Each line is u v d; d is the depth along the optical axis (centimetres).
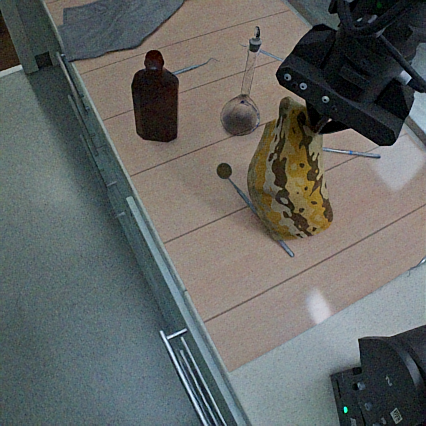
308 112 38.7
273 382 45.7
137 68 70.3
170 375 127.8
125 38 71.5
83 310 137.9
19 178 164.0
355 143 62.9
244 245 54.1
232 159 61.0
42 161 168.3
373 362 34.2
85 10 78.3
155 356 130.7
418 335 31.9
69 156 169.6
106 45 72.2
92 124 103.1
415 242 54.5
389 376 31.9
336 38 31.9
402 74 31.1
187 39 74.3
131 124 64.1
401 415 30.9
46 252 148.3
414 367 29.2
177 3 77.8
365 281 51.7
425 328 32.7
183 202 57.3
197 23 76.7
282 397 44.8
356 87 32.3
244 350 47.4
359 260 53.1
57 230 152.8
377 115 33.1
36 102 184.6
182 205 57.0
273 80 69.3
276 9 79.5
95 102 66.3
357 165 60.8
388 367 31.9
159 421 120.7
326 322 49.2
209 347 49.2
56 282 142.7
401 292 51.0
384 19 22.8
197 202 57.3
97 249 149.2
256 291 51.0
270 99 67.1
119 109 65.6
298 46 34.6
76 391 124.7
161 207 56.8
